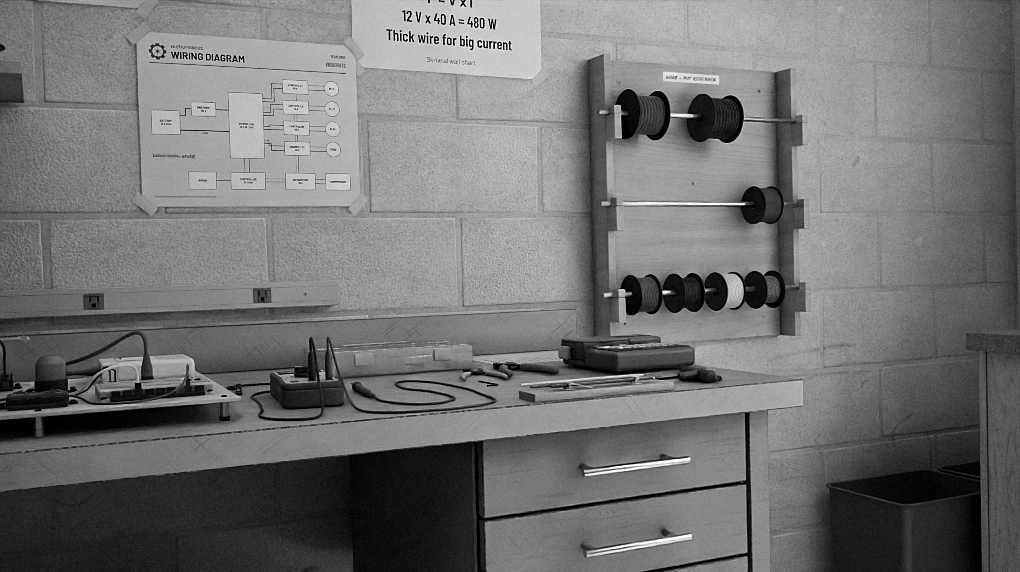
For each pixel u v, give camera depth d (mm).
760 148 2440
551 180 2220
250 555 1948
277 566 1970
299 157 1974
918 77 2691
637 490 1492
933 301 2728
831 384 2574
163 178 1867
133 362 1467
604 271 2215
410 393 1513
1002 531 2258
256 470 1950
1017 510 2221
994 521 2276
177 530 1891
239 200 1927
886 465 2658
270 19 1952
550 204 2220
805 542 2543
